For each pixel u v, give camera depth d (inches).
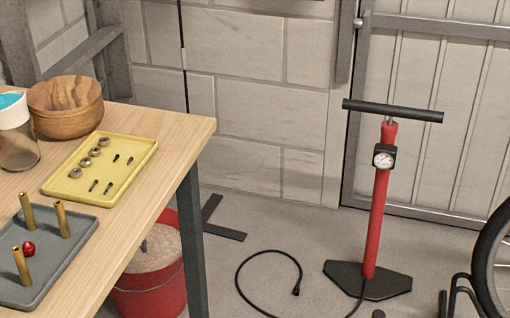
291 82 70.66
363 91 69.19
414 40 64.95
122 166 37.39
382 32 65.53
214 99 75.50
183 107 77.60
